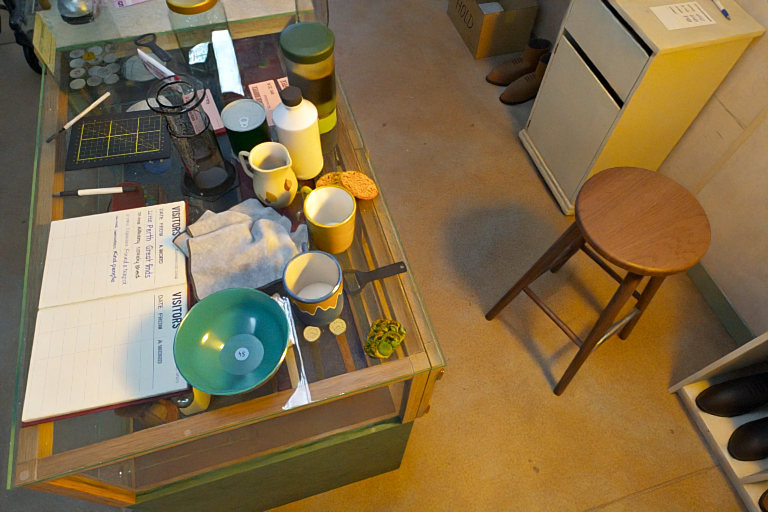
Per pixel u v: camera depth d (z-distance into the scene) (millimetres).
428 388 809
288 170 789
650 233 1149
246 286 756
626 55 1446
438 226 1951
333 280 738
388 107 2294
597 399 1607
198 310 677
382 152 2148
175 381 673
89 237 791
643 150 1725
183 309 729
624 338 1703
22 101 2273
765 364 1600
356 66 2440
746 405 1456
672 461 1512
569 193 1900
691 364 1674
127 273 759
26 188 2013
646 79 1413
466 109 2296
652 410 1592
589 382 1636
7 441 1509
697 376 1482
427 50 2514
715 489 1474
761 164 1478
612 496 1459
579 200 1193
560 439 1540
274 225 769
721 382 1566
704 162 1672
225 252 761
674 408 1596
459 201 2017
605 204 1190
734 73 1493
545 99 1909
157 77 993
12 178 2039
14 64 2404
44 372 677
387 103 2308
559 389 1581
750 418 1510
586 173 1766
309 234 769
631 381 1640
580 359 1438
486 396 1606
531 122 2049
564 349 1694
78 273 757
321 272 735
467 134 2213
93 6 887
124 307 729
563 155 1879
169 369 682
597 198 1198
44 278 752
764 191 1489
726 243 1663
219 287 757
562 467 1498
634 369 1662
